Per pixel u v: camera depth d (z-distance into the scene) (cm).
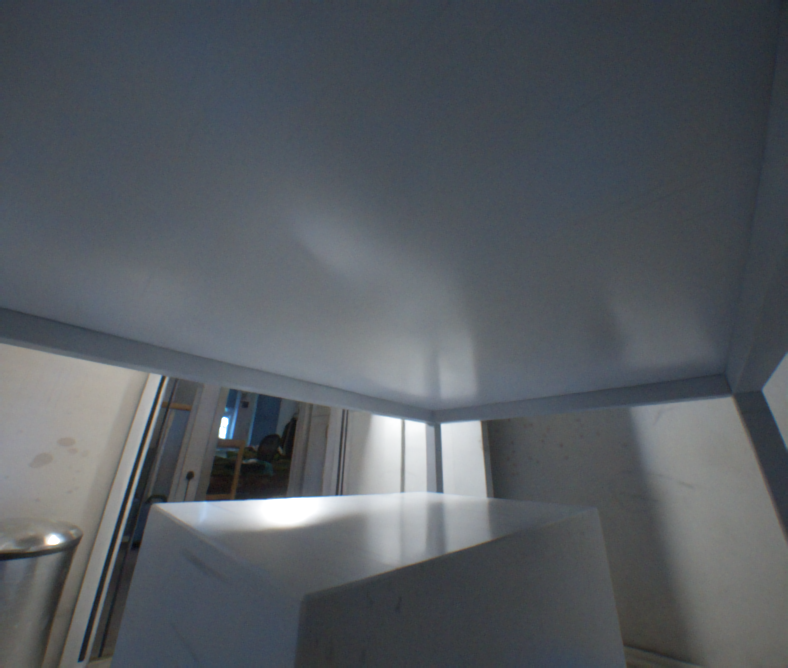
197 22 10.4
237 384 48.8
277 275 25.3
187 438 227.2
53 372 82.5
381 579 12.6
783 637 53.7
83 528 78.7
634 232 19.5
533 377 51.3
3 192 17.5
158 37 10.8
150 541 25.0
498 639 17.0
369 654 11.3
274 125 13.9
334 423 153.8
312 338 37.9
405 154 15.1
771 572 57.5
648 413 79.6
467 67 11.6
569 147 14.4
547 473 91.7
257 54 11.4
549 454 93.0
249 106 13.1
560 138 14.0
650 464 76.1
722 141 13.7
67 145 14.8
